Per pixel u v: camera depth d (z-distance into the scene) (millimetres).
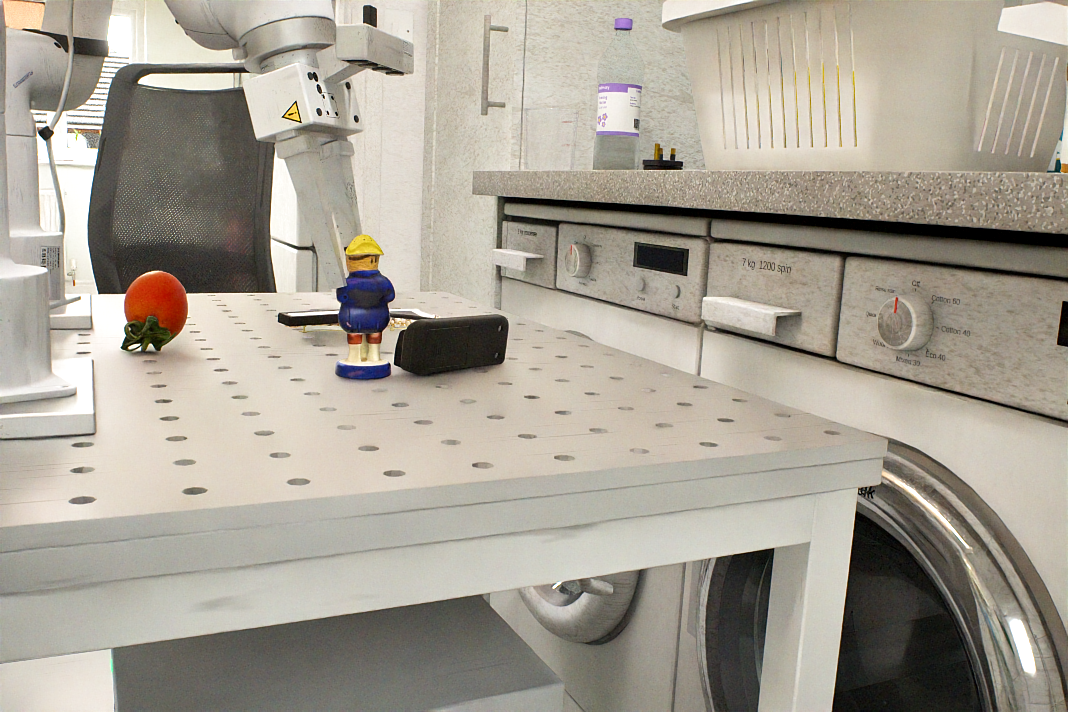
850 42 880
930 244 766
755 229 976
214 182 2171
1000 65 840
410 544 489
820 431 640
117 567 427
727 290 1021
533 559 535
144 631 447
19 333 564
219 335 921
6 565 406
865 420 843
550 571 541
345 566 486
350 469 509
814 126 945
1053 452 670
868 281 829
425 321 756
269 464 511
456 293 1904
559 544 540
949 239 750
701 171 979
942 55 819
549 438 592
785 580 653
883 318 786
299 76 689
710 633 998
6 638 420
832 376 881
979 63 826
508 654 772
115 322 973
